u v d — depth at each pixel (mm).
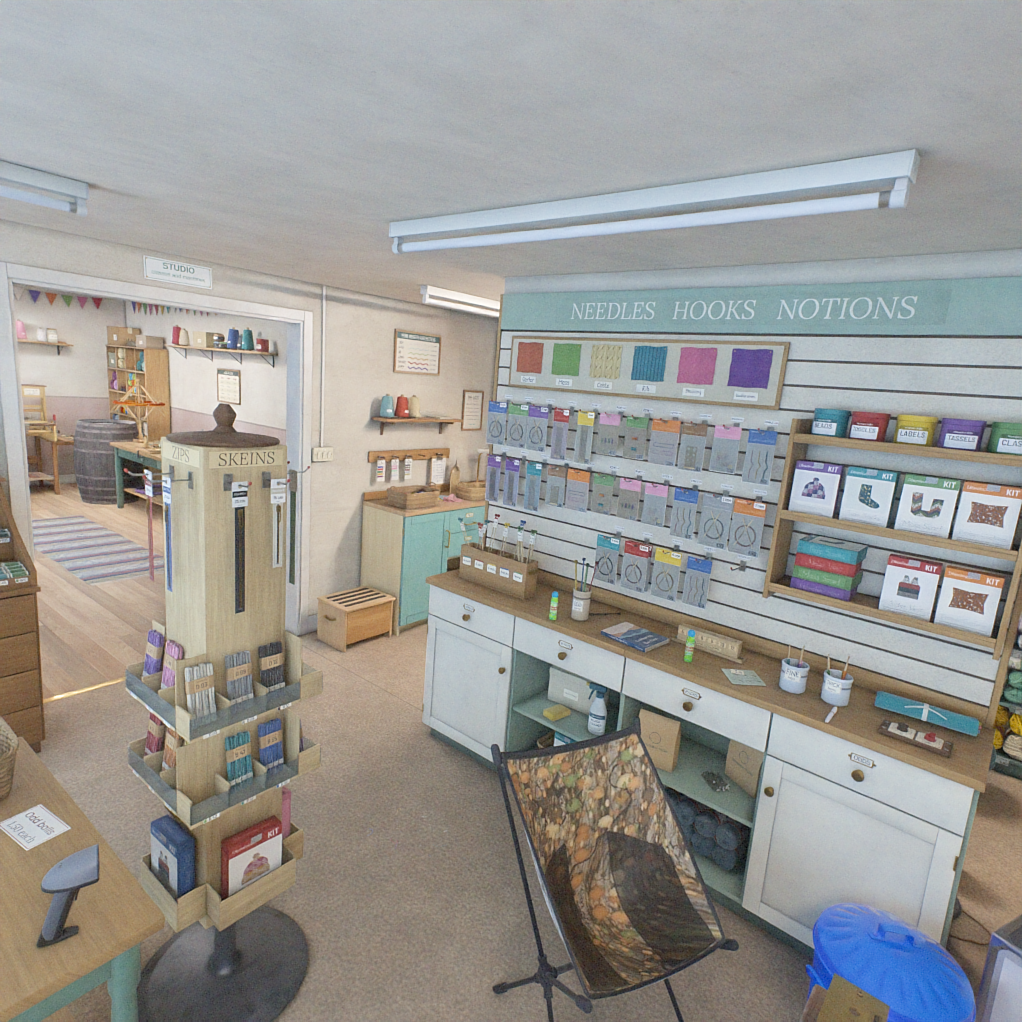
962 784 1818
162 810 2661
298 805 2744
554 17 896
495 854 2552
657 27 901
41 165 1904
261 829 1800
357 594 4439
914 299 2093
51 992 1162
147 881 1810
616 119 1210
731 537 2469
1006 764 3424
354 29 973
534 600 2929
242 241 2808
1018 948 1730
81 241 3078
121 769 2899
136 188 2058
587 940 1780
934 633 1999
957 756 1908
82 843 1470
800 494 2231
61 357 8342
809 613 2404
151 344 8014
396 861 2477
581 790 1974
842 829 2051
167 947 2038
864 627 2292
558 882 1843
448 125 1304
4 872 1381
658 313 2644
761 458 2380
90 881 1218
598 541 2854
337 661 4086
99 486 7567
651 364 2674
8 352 2937
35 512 7070
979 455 1882
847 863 2054
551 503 3004
